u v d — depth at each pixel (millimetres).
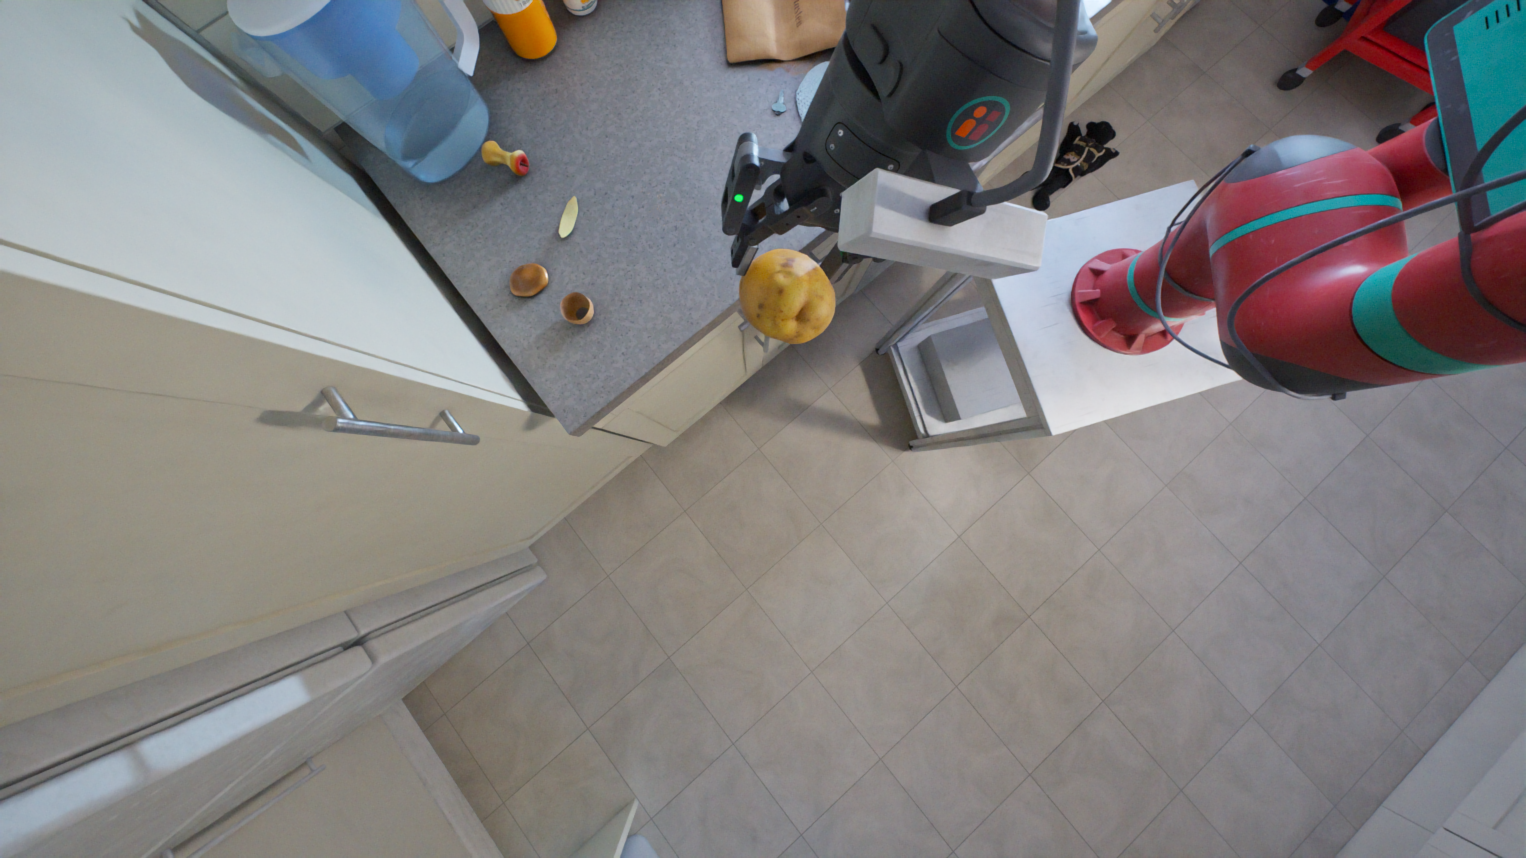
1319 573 1418
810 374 1527
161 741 497
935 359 1298
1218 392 1508
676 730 1363
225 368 272
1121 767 1339
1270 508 1449
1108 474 1469
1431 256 339
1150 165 1636
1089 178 1630
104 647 413
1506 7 391
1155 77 1691
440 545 808
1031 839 1312
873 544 1441
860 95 201
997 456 1481
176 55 443
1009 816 1321
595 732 1364
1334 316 400
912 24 165
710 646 1398
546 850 1317
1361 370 397
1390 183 434
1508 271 291
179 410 282
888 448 1487
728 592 1422
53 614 343
